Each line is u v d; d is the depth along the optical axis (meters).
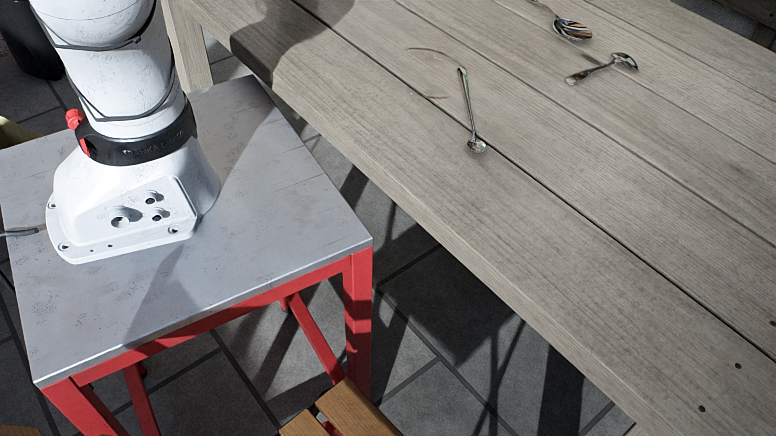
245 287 0.665
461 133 0.769
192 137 0.693
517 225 0.662
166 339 0.645
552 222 0.667
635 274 0.621
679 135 0.787
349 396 0.819
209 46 2.243
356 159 0.762
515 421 1.273
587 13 1.010
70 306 0.638
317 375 1.331
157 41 0.564
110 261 0.682
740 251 0.649
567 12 1.009
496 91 0.837
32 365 0.587
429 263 1.563
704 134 0.791
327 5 0.990
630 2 1.047
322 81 0.837
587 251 0.640
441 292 1.501
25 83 2.047
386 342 1.396
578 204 0.689
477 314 1.459
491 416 1.279
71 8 0.436
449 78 0.855
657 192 0.709
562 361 1.378
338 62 0.872
